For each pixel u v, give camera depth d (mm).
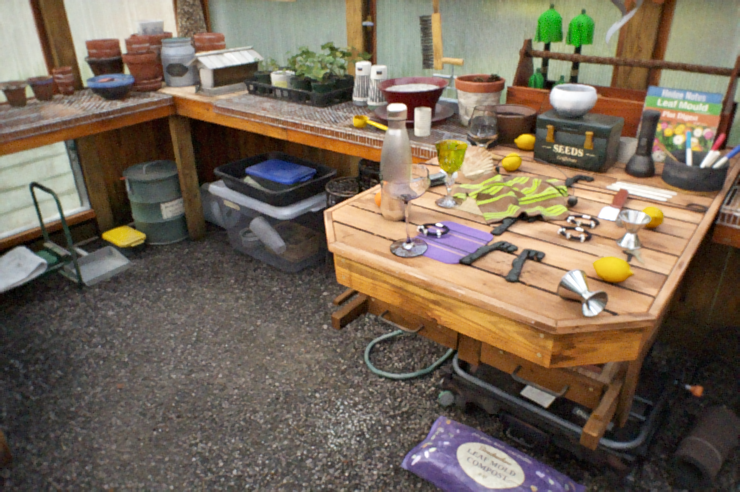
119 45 2681
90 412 1895
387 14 2417
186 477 1648
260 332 2287
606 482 1566
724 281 1984
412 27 2365
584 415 1591
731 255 1938
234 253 2907
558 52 1862
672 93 1613
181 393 1968
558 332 933
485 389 1688
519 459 1549
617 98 1877
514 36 2110
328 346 2197
